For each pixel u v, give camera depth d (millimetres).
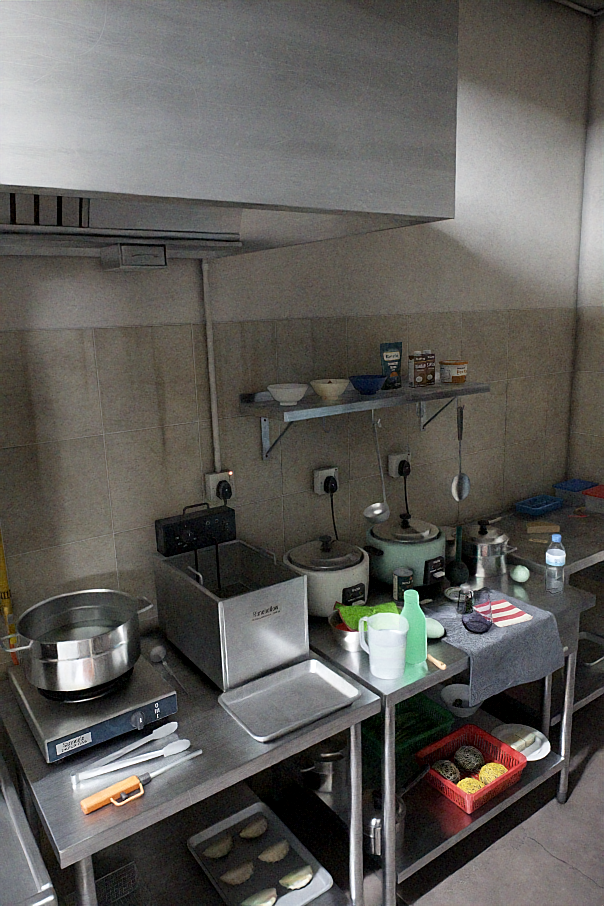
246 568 2013
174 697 1574
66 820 1292
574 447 3214
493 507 2967
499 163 2639
